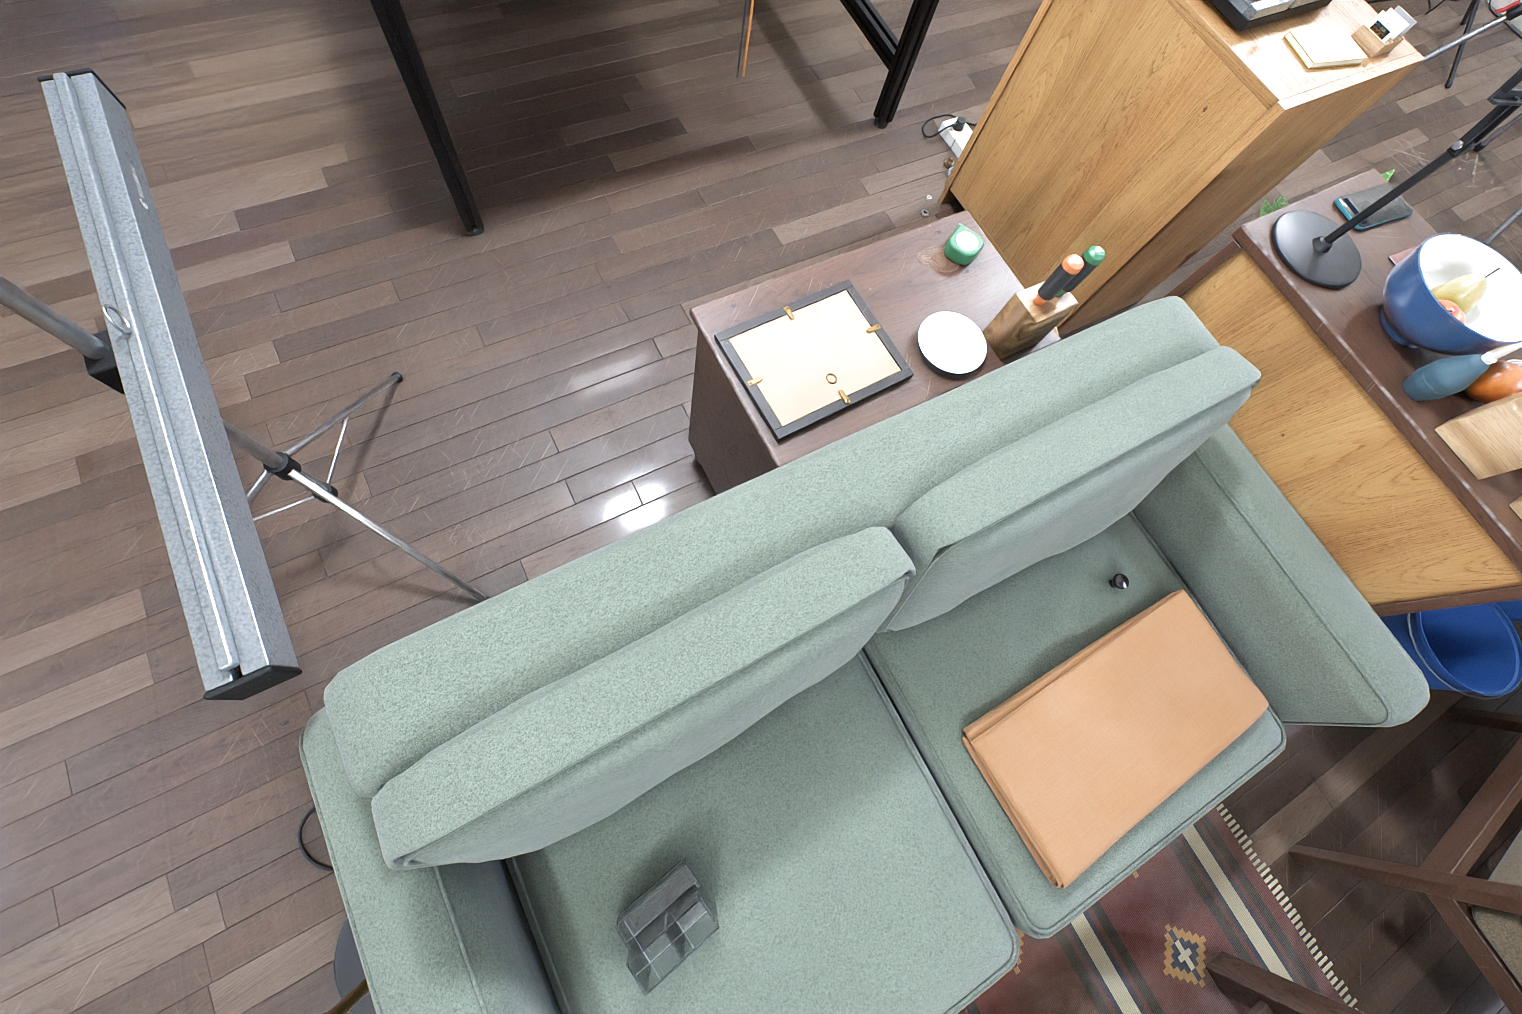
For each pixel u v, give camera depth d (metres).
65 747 1.217
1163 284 2.038
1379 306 1.023
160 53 1.799
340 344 1.575
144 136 1.700
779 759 0.979
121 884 1.158
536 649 0.685
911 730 1.059
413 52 1.259
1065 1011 1.296
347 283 1.635
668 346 1.704
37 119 1.672
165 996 1.114
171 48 1.810
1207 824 1.466
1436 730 1.634
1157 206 1.412
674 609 0.720
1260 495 1.081
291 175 1.722
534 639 0.688
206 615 0.667
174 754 1.237
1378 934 1.439
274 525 1.408
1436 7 2.861
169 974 1.125
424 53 1.936
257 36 1.868
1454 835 1.280
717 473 1.384
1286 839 1.484
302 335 1.569
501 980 0.746
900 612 0.950
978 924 0.950
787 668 0.699
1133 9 1.293
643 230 1.824
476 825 0.599
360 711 0.643
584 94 1.970
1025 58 1.550
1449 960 1.442
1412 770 1.587
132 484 1.396
